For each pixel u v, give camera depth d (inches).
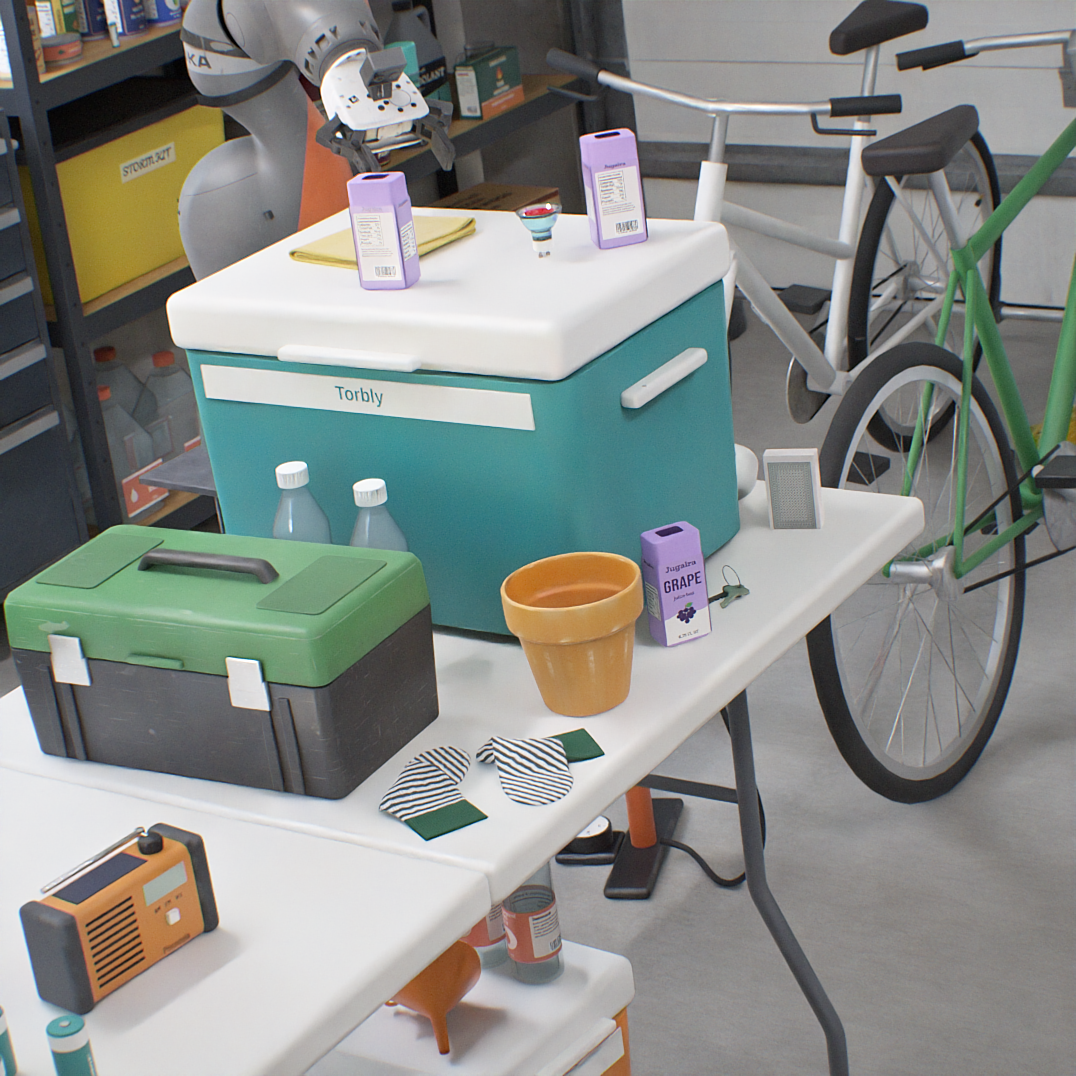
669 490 115.33
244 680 102.48
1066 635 176.45
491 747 104.47
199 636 103.16
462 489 112.15
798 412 195.55
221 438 118.73
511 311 108.38
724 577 117.07
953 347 231.84
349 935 93.69
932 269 242.30
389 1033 122.48
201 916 94.56
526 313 107.87
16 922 97.53
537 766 103.21
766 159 246.11
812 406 197.34
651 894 152.58
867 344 198.68
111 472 200.36
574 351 107.40
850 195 192.17
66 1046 85.47
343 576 104.84
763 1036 137.66
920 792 155.17
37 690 108.85
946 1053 133.96
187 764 106.37
